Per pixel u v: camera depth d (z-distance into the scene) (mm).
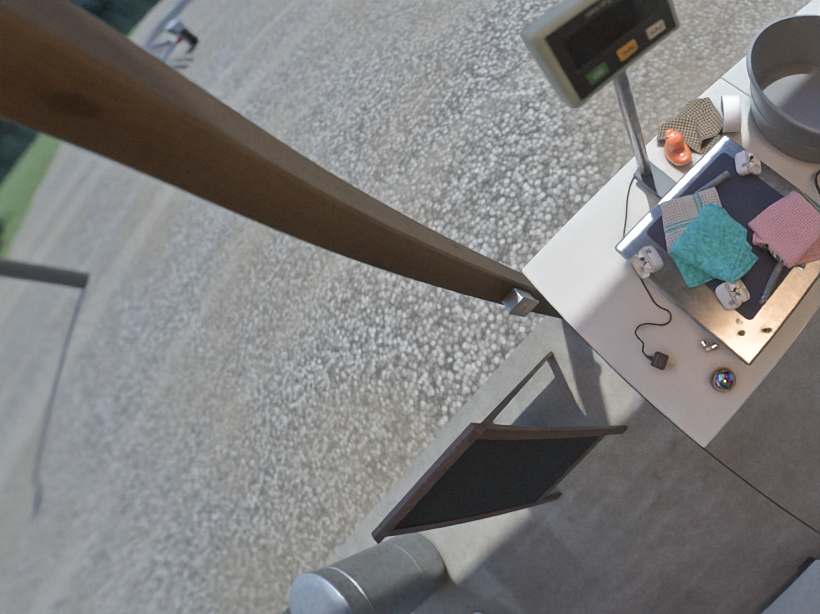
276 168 281
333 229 396
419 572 919
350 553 1013
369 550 853
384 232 489
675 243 797
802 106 1089
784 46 1076
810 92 1111
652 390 807
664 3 526
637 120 741
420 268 609
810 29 1031
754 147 1044
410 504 546
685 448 1369
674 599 1091
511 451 798
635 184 1002
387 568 810
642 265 819
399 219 555
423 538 1110
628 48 520
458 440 617
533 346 1524
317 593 538
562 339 1539
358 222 433
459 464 650
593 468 1329
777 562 1158
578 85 495
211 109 199
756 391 1459
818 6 1290
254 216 273
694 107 1093
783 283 817
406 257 561
